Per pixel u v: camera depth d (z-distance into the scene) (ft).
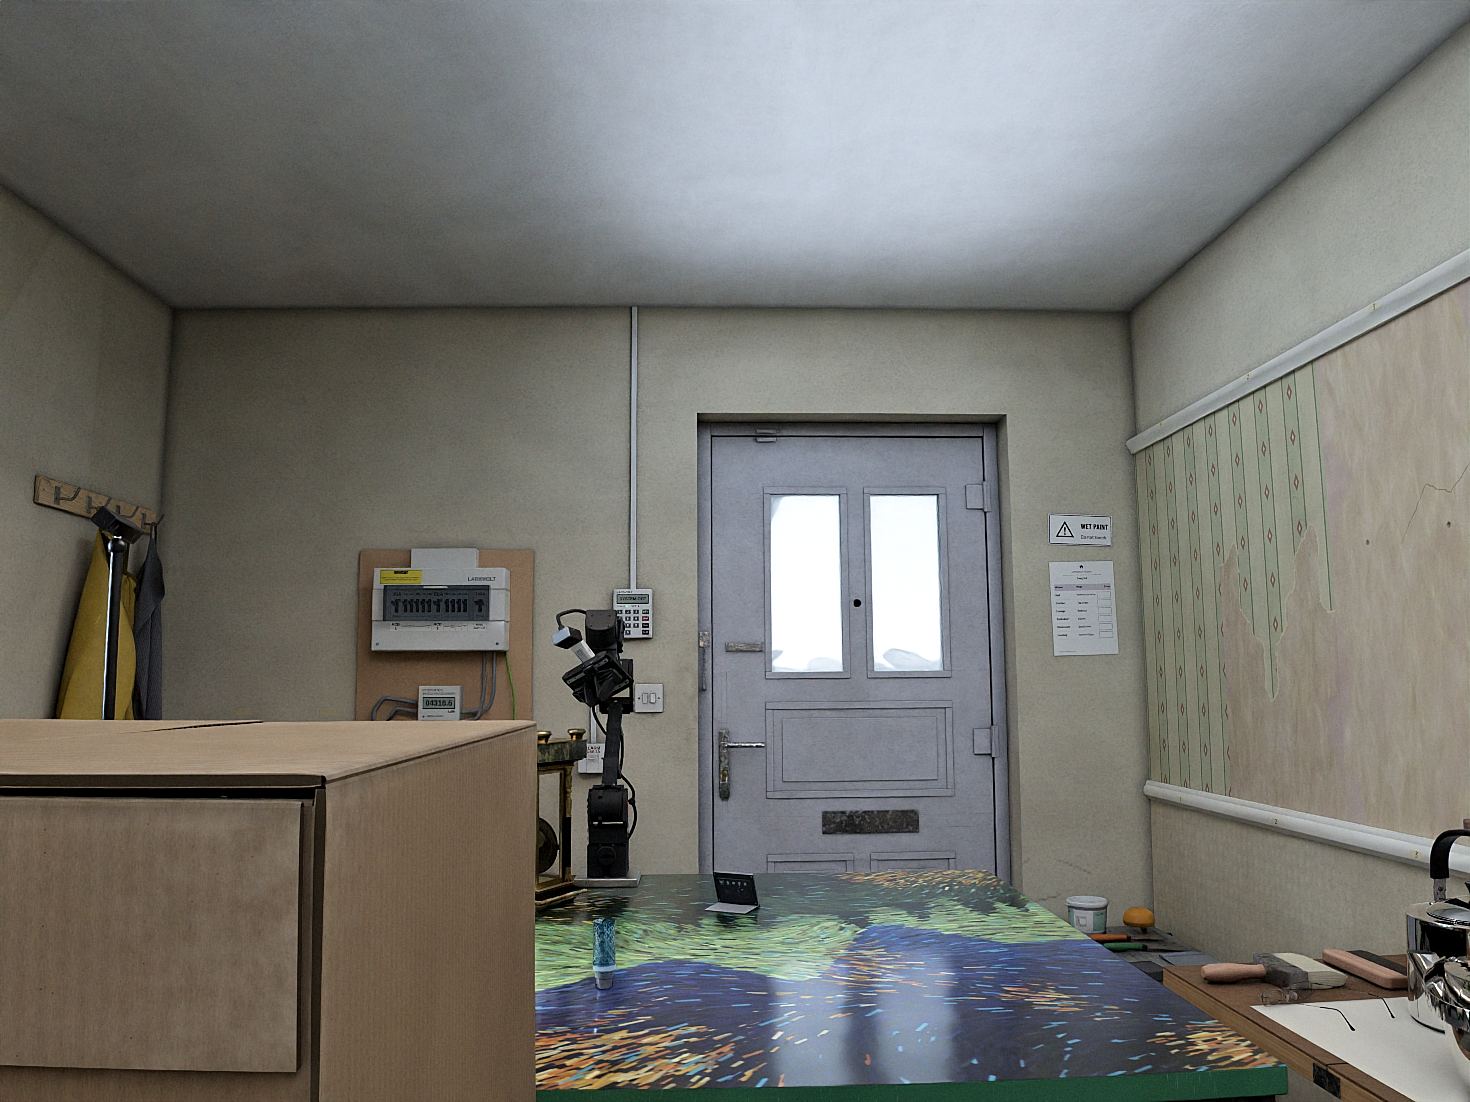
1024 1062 3.827
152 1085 1.153
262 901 1.162
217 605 10.562
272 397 10.832
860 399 11.037
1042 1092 3.657
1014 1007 4.491
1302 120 7.249
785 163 7.977
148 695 9.971
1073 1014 4.373
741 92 6.985
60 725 2.343
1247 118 7.245
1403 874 6.689
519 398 10.917
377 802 1.388
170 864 1.162
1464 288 6.119
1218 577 9.251
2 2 5.773
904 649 11.211
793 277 10.282
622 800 7.379
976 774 11.036
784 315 11.117
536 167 8.001
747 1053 3.976
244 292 10.463
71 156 7.602
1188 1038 4.027
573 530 10.774
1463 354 6.144
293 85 6.788
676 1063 3.872
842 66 6.681
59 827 1.162
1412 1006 4.814
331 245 9.372
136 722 2.556
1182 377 10.006
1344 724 7.375
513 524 10.761
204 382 10.827
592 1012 4.487
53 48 6.249
